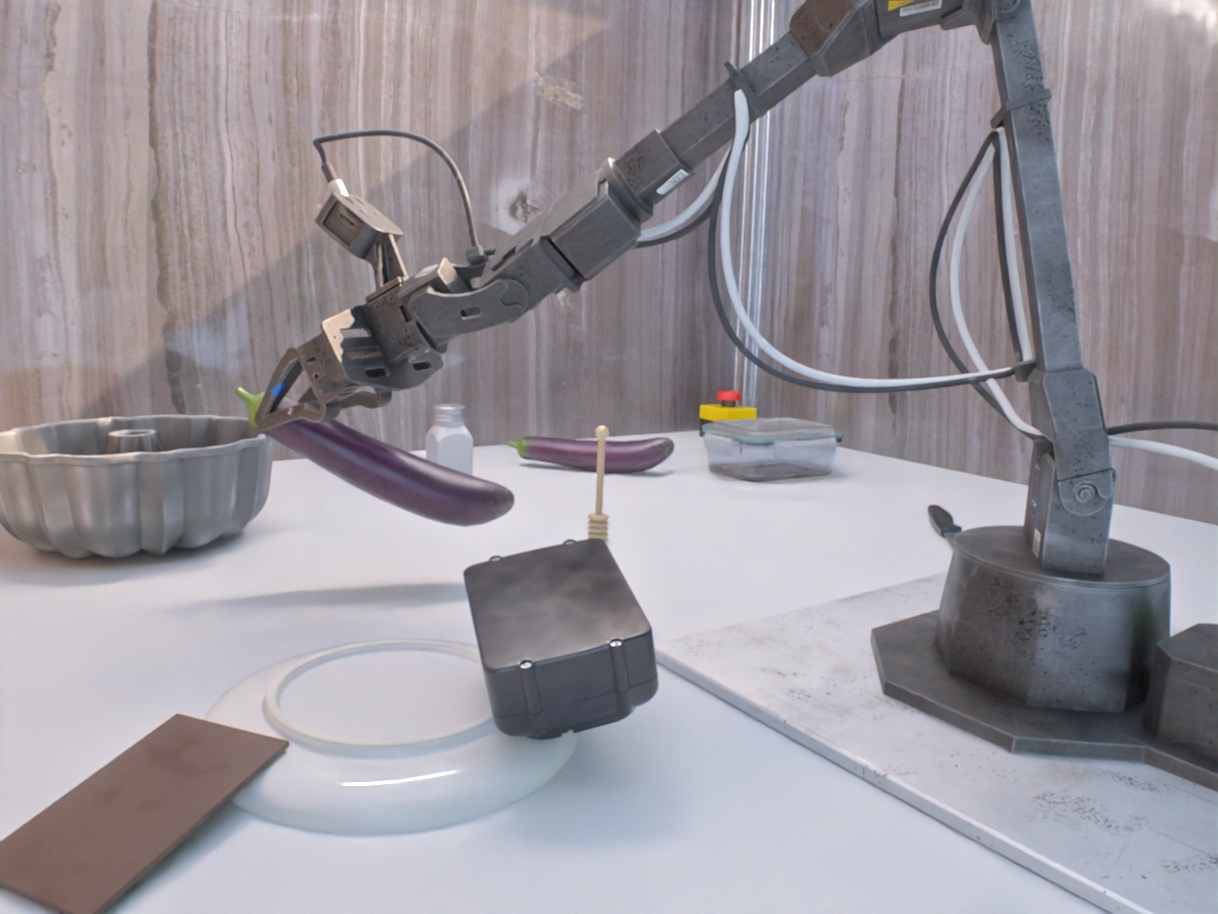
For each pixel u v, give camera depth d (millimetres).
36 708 457
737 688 507
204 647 556
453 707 451
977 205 1209
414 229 1236
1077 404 462
